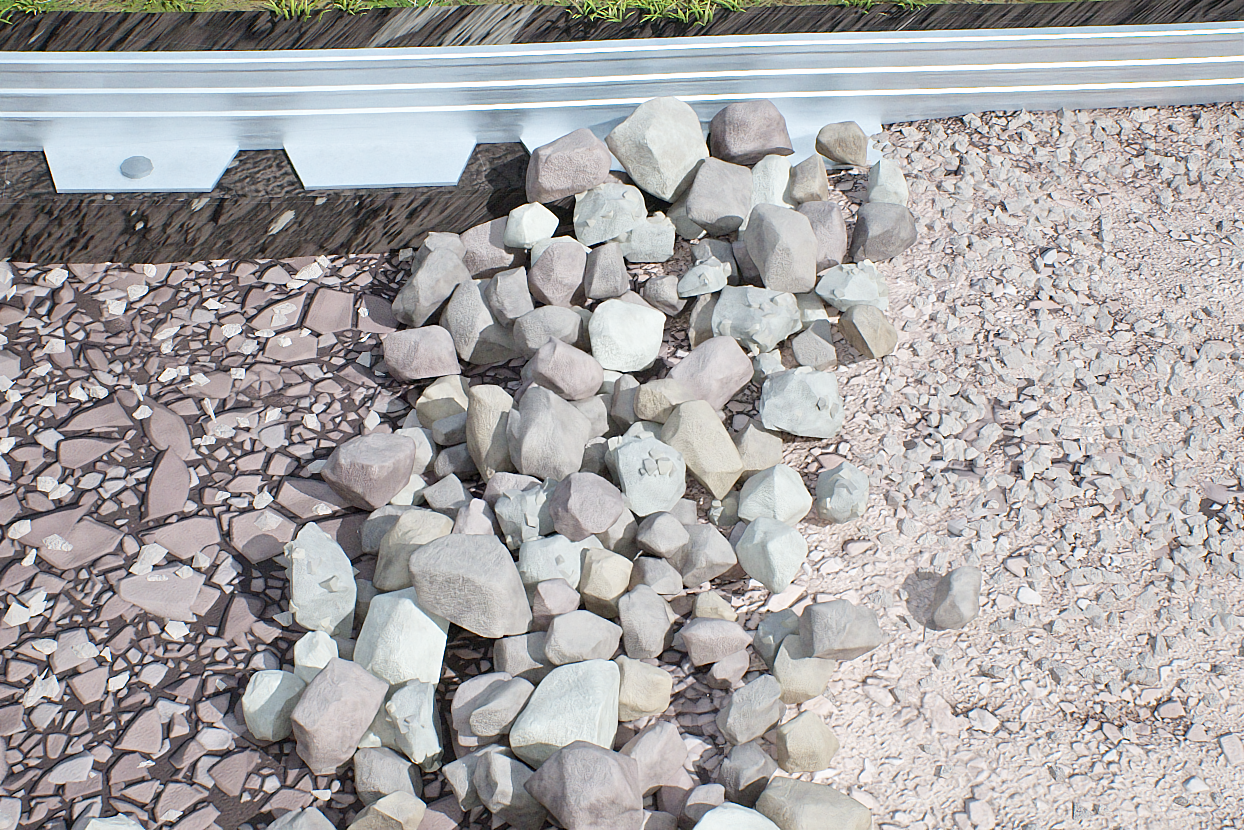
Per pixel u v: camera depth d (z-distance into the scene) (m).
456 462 1.251
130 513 1.256
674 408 1.213
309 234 1.415
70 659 1.175
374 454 1.223
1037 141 1.440
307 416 1.310
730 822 0.992
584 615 1.101
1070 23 1.467
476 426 1.228
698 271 1.314
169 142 1.418
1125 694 1.106
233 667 1.167
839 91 1.438
